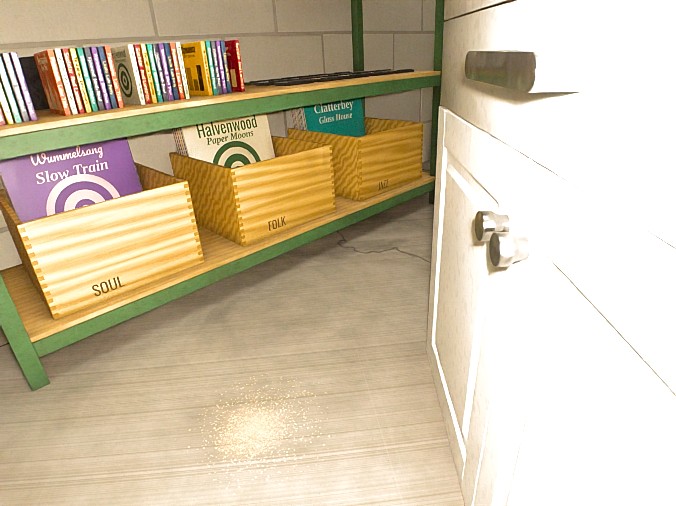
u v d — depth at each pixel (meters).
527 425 0.362
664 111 0.189
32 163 1.011
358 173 1.425
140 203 0.939
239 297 1.159
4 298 0.772
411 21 1.991
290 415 0.770
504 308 0.416
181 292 1.037
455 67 0.576
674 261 0.185
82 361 0.938
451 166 0.643
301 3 1.548
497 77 0.306
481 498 0.508
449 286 0.664
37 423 0.774
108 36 1.149
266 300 1.138
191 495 0.633
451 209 0.632
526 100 0.346
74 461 0.695
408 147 1.568
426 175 1.721
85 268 0.894
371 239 1.465
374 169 1.468
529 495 0.358
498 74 0.303
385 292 1.143
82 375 0.894
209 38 1.350
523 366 0.376
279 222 1.238
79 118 0.780
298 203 1.269
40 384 0.859
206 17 1.323
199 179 1.229
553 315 0.308
